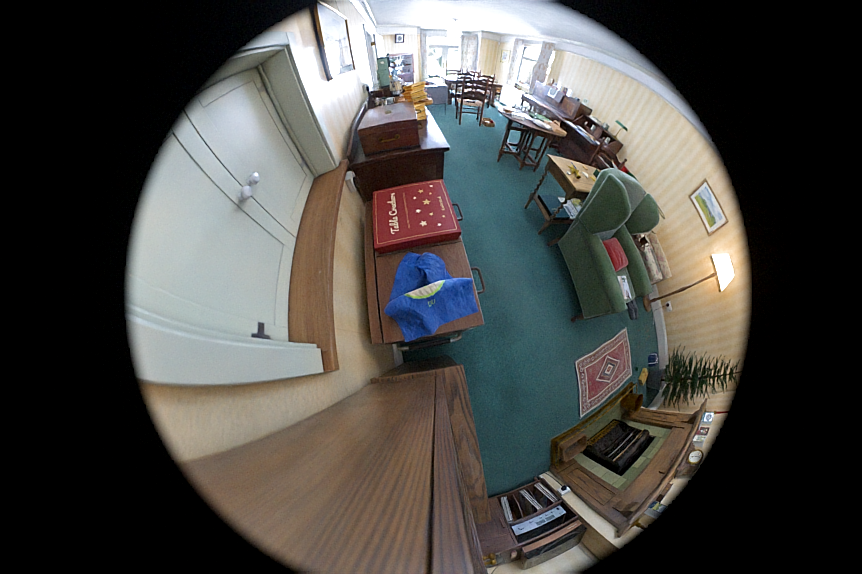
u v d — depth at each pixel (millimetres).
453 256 699
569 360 1256
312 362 311
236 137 109
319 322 377
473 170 1869
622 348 1249
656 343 1224
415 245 702
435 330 599
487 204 1698
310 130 340
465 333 1336
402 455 129
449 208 697
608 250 1000
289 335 364
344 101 518
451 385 576
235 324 194
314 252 432
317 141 395
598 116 1114
